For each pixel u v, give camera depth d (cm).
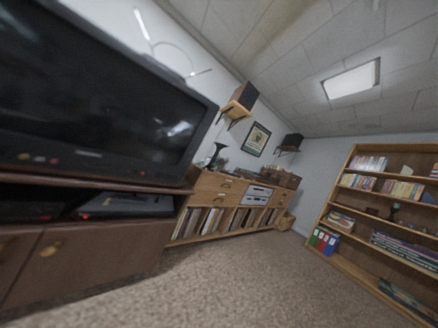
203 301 50.1
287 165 200.9
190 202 68.2
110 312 39.5
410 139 114.3
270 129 153.4
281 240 121.0
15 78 24.4
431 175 90.4
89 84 29.7
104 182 36.9
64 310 37.1
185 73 86.4
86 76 29.2
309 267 92.1
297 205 168.2
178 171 47.4
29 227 30.9
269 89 115.2
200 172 68.4
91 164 33.4
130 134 36.6
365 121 120.0
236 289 59.1
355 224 115.7
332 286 79.7
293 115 146.7
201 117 48.0
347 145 152.1
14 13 23.0
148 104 37.1
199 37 83.7
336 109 115.4
